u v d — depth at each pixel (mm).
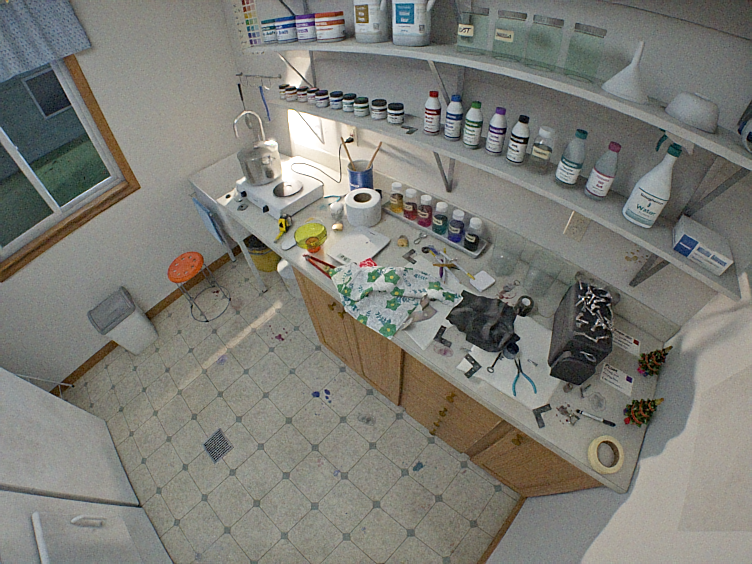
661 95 534
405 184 1375
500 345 893
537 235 1079
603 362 858
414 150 1240
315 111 1206
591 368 724
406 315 1011
